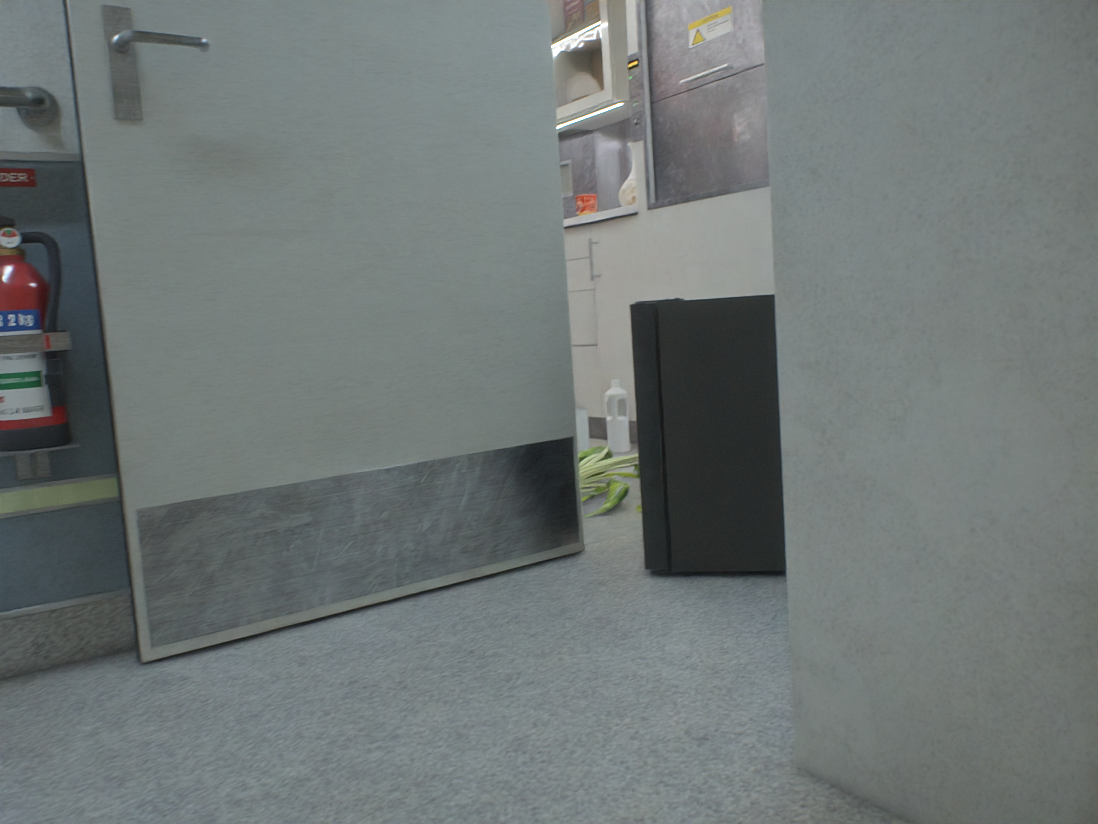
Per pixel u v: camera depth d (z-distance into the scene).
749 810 1.029
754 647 1.505
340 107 1.765
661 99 3.245
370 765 1.193
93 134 1.523
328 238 1.761
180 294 1.612
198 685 1.504
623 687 1.383
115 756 1.269
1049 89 0.784
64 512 1.635
